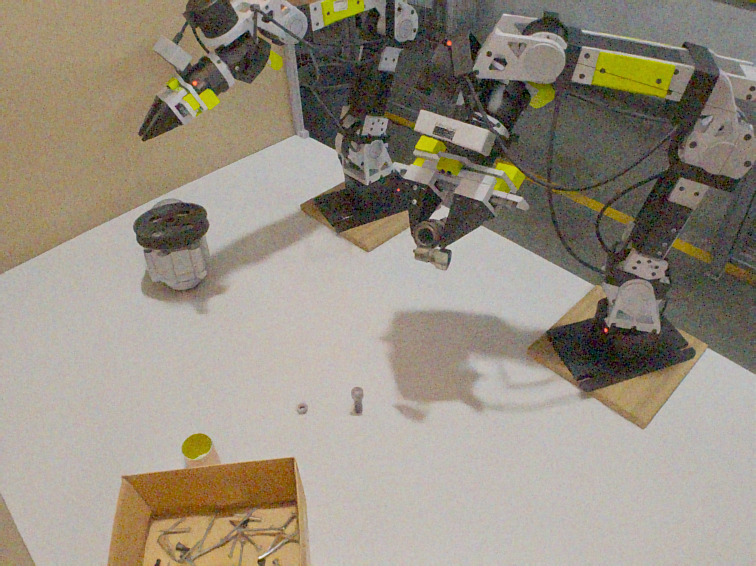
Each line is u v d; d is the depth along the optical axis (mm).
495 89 694
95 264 1156
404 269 1108
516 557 697
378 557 705
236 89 1340
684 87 609
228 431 851
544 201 2806
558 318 998
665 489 751
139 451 828
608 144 3211
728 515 716
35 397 905
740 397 855
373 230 1175
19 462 814
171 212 1060
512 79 654
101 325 1024
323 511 753
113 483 788
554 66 627
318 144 1484
